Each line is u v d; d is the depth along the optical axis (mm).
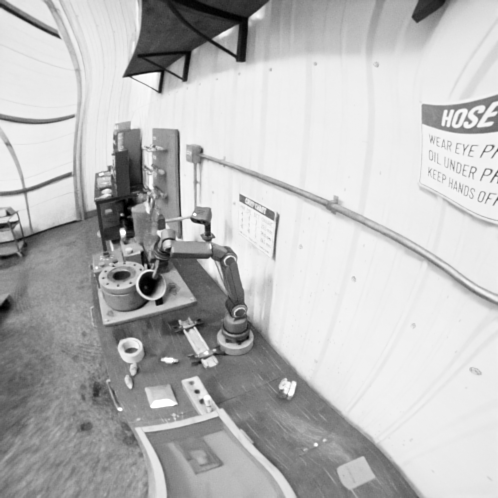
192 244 845
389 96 459
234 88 1001
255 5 648
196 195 1546
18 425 1207
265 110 880
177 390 889
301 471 556
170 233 826
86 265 3163
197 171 1551
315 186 779
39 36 2796
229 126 1090
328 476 536
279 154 886
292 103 761
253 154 1019
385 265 619
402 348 589
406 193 521
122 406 754
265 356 1077
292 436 717
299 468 567
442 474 490
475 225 358
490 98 294
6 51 2746
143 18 725
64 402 1322
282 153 871
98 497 969
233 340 1071
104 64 3273
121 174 2575
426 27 350
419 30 357
